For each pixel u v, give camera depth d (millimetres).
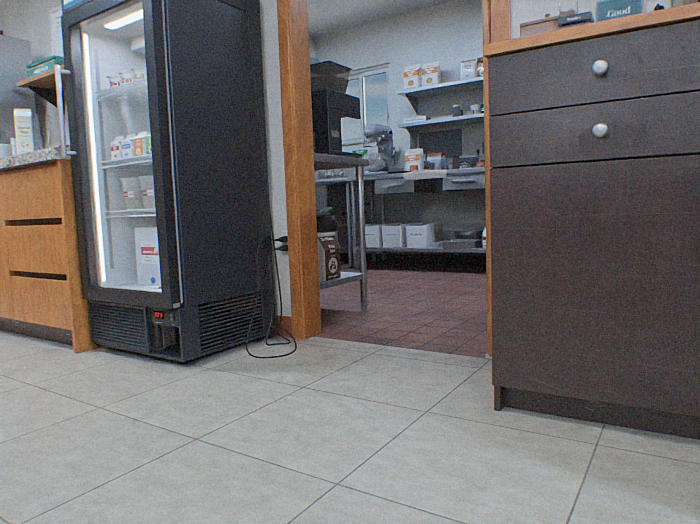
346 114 2826
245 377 1881
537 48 1321
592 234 1284
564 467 1153
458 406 1534
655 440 1260
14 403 1683
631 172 1223
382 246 4976
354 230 5040
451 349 2147
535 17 1722
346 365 1983
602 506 996
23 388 1833
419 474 1151
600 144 1254
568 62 1274
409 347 2203
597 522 947
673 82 1158
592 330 1306
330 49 5732
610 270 1270
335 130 2742
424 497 1058
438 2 4951
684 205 1170
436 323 2634
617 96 1223
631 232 1236
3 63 3179
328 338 2410
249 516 1013
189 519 1008
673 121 1166
